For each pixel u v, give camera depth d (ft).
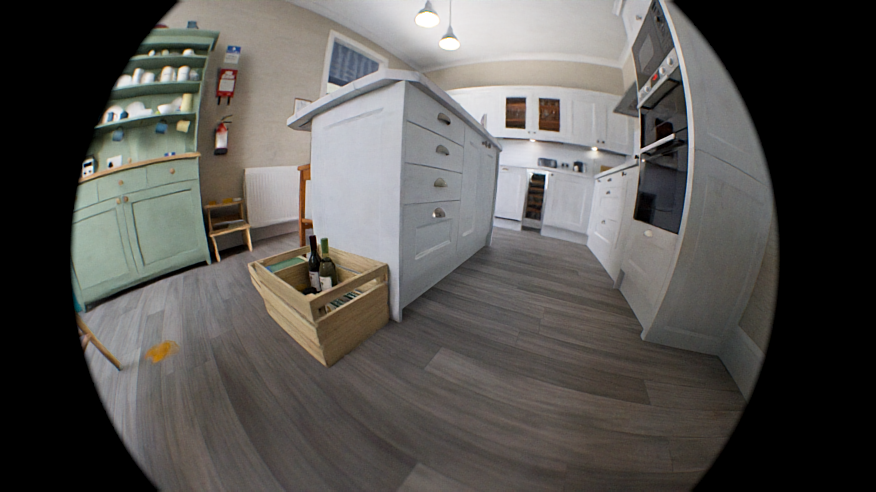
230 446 0.763
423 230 2.759
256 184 5.217
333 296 1.764
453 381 1.803
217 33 1.795
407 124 1.946
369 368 1.898
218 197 4.457
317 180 2.848
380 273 2.317
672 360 1.447
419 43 7.760
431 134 2.360
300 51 4.795
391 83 1.795
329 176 2.713
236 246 5.231
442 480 0.919
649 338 1.916
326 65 5.913
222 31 2.133
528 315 2.869
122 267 1.512
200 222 3.331
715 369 0.885
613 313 2.755
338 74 6.877
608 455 0.807
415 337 2.408
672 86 1.062
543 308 3.041
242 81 3.706
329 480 0.822
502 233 8.273
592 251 6.580
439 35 6.979
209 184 4.083
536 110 7.673
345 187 2.584
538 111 7.651
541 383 1.698
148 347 1.084
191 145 3.137
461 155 3.228
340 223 2.819
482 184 4.483
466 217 4.065
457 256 4.461
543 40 5.810
